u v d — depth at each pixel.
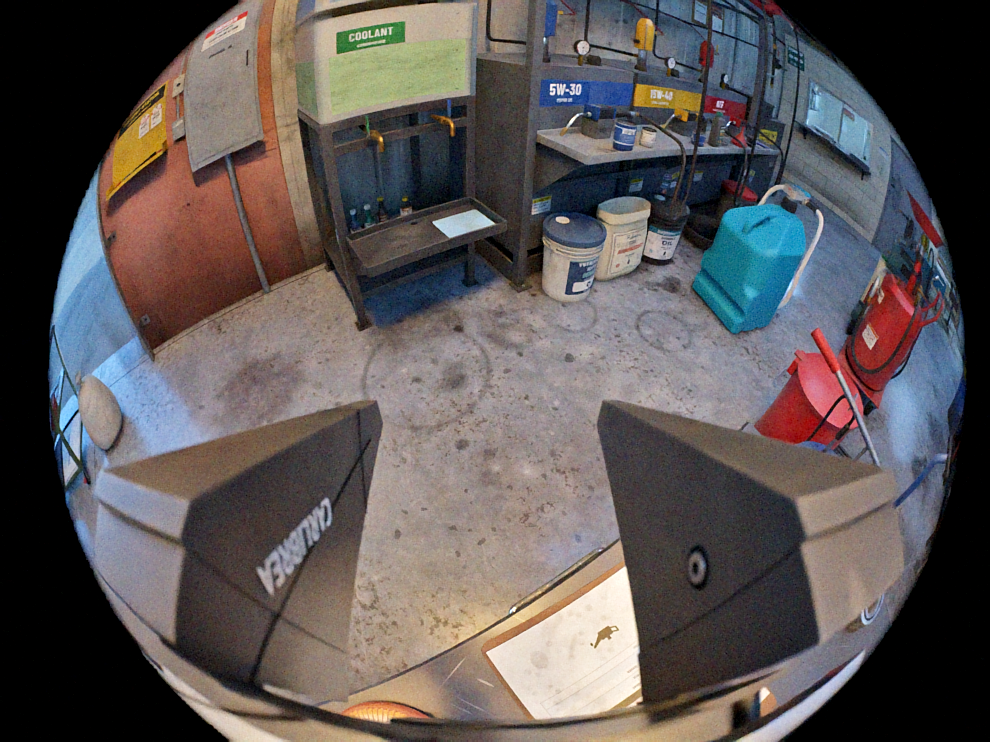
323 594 0.069
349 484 0.094
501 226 1.609
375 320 1.955
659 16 2.074
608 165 2.022
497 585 1.199
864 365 1.585
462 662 0.336
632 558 0.091
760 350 1.950
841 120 2.897
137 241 1.334
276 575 0.052
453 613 1.129
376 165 2.059
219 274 1.859
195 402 1.571
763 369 1.859
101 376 1.608
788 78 3.245
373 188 2.144
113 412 1.306
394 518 1.329
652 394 1.727
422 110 1.340
